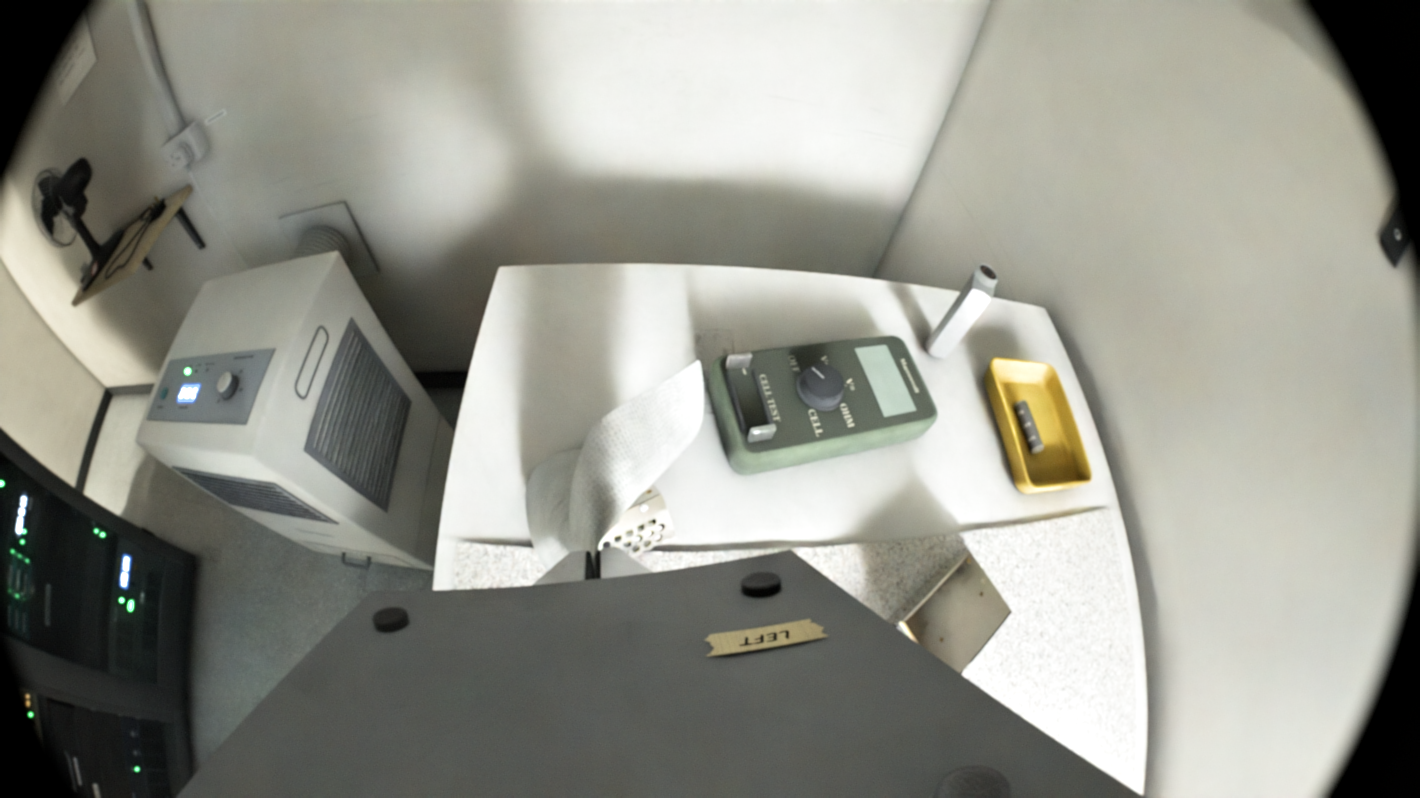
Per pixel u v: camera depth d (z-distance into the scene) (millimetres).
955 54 532
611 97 639
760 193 829
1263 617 141
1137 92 249
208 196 562
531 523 268
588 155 737
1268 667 115
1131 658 263
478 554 284
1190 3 114
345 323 656
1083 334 420
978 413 377
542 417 339
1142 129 263
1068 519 330
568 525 199
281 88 448
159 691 513
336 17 383
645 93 638
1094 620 284
